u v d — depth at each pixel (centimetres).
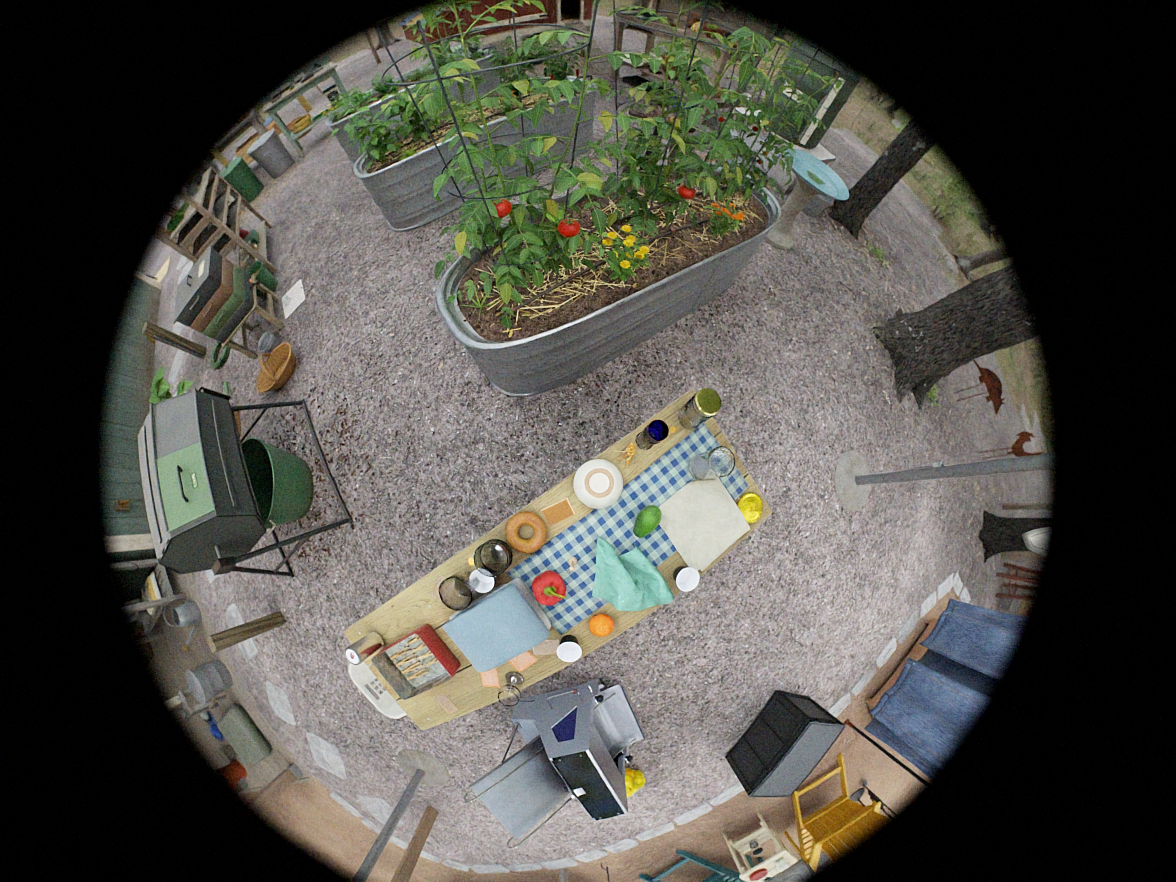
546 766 107.2
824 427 164.6
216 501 73.8
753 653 150.5
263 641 144.2
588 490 78.2
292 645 145.4
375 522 156.5
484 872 121.2
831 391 167.2
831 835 83.3
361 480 158.7
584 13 149.9
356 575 153.0
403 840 124.3
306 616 148.6
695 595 154.5
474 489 159.1
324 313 169.9
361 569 153.5
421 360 165.8
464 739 142.7
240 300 120.6
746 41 20.7
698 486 83.5
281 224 183.4
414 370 165.2
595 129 191.9
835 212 181.1
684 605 154.0
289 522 155.0
